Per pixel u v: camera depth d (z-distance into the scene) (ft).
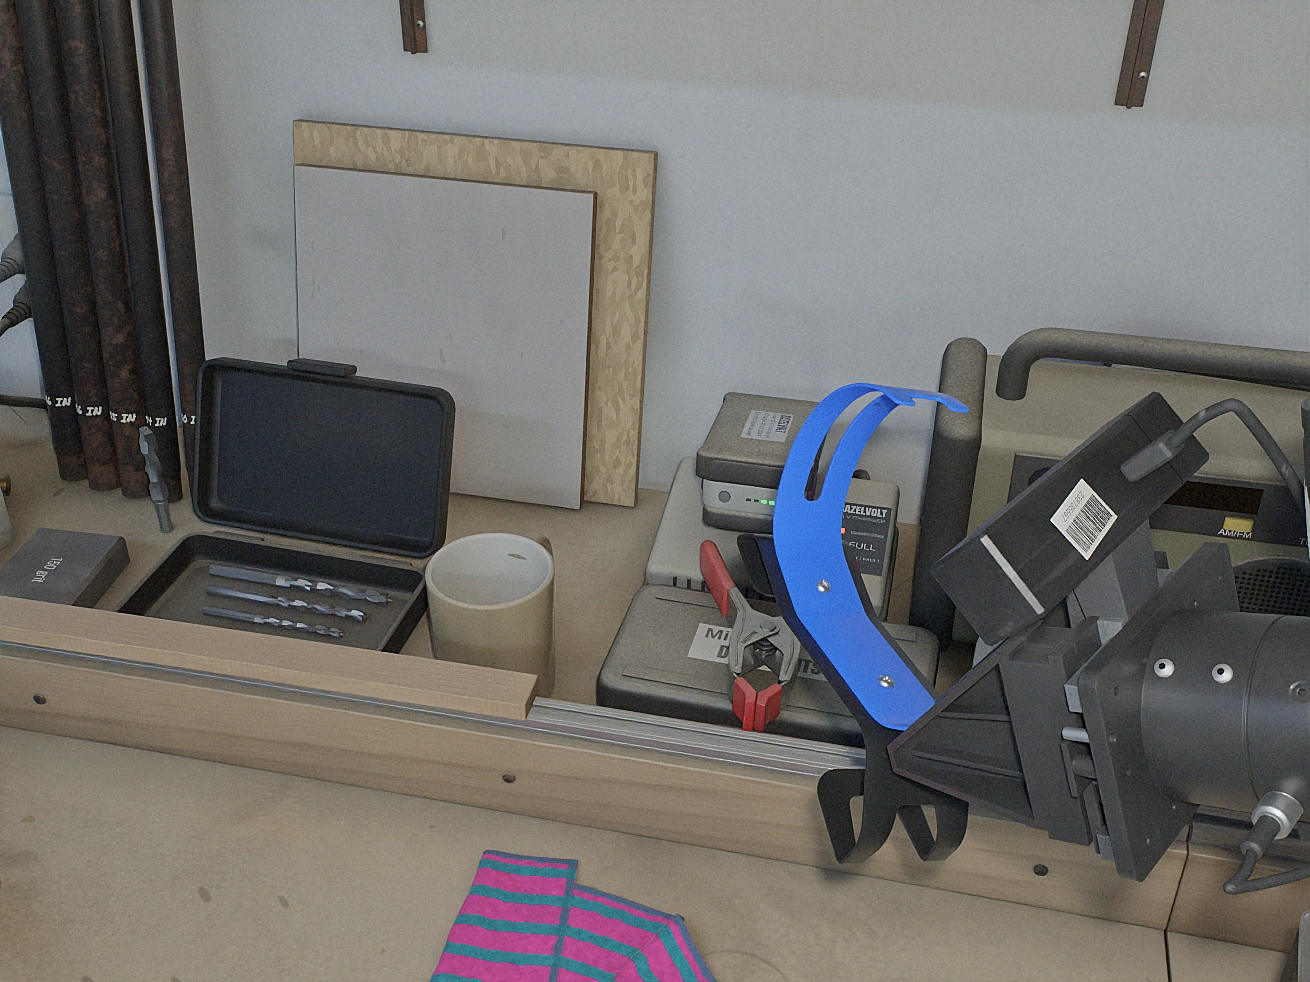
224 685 2.834
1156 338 2.931
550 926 2.586
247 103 3.597
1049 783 1.556
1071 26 3.070
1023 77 3.147
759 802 2.657
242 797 2.858
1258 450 2.875
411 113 3.512
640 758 2.671
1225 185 3.175
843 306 3.529
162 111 3.306
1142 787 1.493
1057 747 1.530
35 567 3.346
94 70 3.271
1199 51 3.041
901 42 3.164
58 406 3.683
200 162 3.716
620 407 3.612
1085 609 1.547
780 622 2.911
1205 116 3.107
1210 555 1.608
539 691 3.041
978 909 2.638
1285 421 2.968
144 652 2.825
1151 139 3.157
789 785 2.619
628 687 2.869
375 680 2.741
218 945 2.562
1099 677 1.427
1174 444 1.512
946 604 3.125
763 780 2.628
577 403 3.589
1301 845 2.469
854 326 3.551
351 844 2.757
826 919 2.615
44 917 2.614
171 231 3.419
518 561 3.087
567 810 2.782
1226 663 1.447
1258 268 3.256
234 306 3.931
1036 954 2.556
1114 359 2.940
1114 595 1.516
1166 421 1.637
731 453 3.144
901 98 3.229
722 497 3.168
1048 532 1.444
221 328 3.980
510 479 3.696
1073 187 3.250
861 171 3.338
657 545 3.331
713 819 2.707
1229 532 2.894
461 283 3.552
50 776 2.905
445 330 3.602
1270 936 2.551
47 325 3.588
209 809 2.831
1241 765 1.427
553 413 3.612
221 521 3.456
